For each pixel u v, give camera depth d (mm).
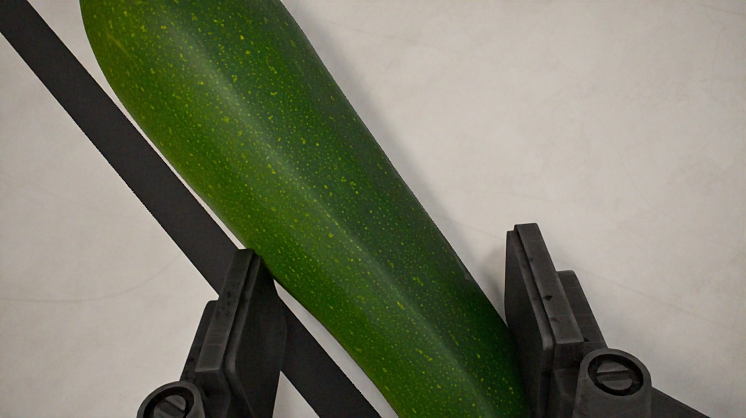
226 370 110
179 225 180
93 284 184
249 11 132
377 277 128
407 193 140
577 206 160
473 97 167
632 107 160
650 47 160
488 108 166
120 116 186
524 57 165
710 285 153
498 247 163
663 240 156
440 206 167
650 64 159
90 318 184
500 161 165
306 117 131
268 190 128
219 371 107
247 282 129
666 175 157
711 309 153
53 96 191
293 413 171
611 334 157
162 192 182
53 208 189
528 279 120
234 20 129
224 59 127
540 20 165
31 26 194
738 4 156
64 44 191
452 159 167
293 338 172
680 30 159
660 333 155
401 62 172
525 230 131
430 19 171
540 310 112
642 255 157
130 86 133
